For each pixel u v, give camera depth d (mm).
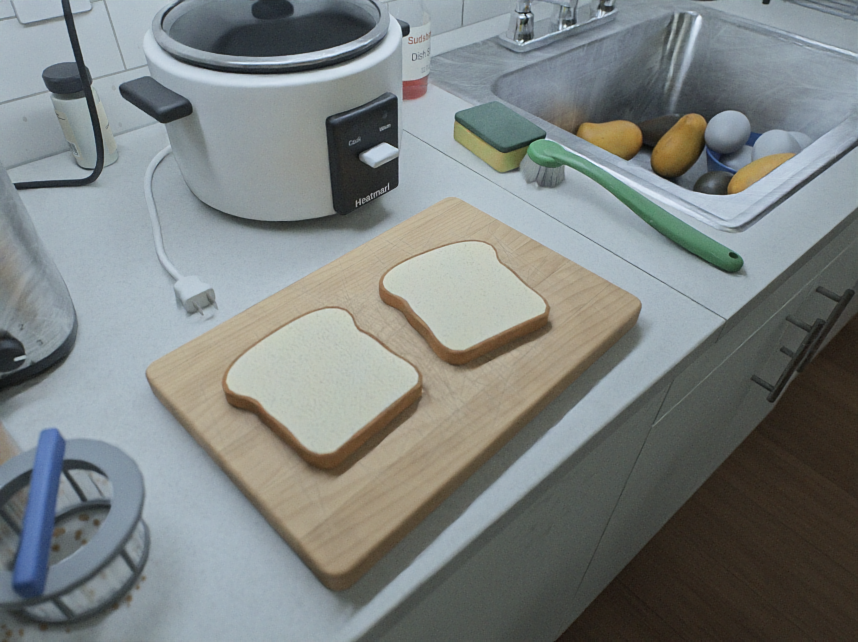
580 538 741
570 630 1226
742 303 552
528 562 624
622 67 1059
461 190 669
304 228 614
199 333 510
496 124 708
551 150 661
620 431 584
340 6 638
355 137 549
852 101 961
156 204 637
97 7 656
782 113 1042
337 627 351
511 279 514
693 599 1274
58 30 644
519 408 436
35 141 686
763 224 638
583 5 1093
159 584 366
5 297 423
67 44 656
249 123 521
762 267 589
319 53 511
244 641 345
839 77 962
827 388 1682
